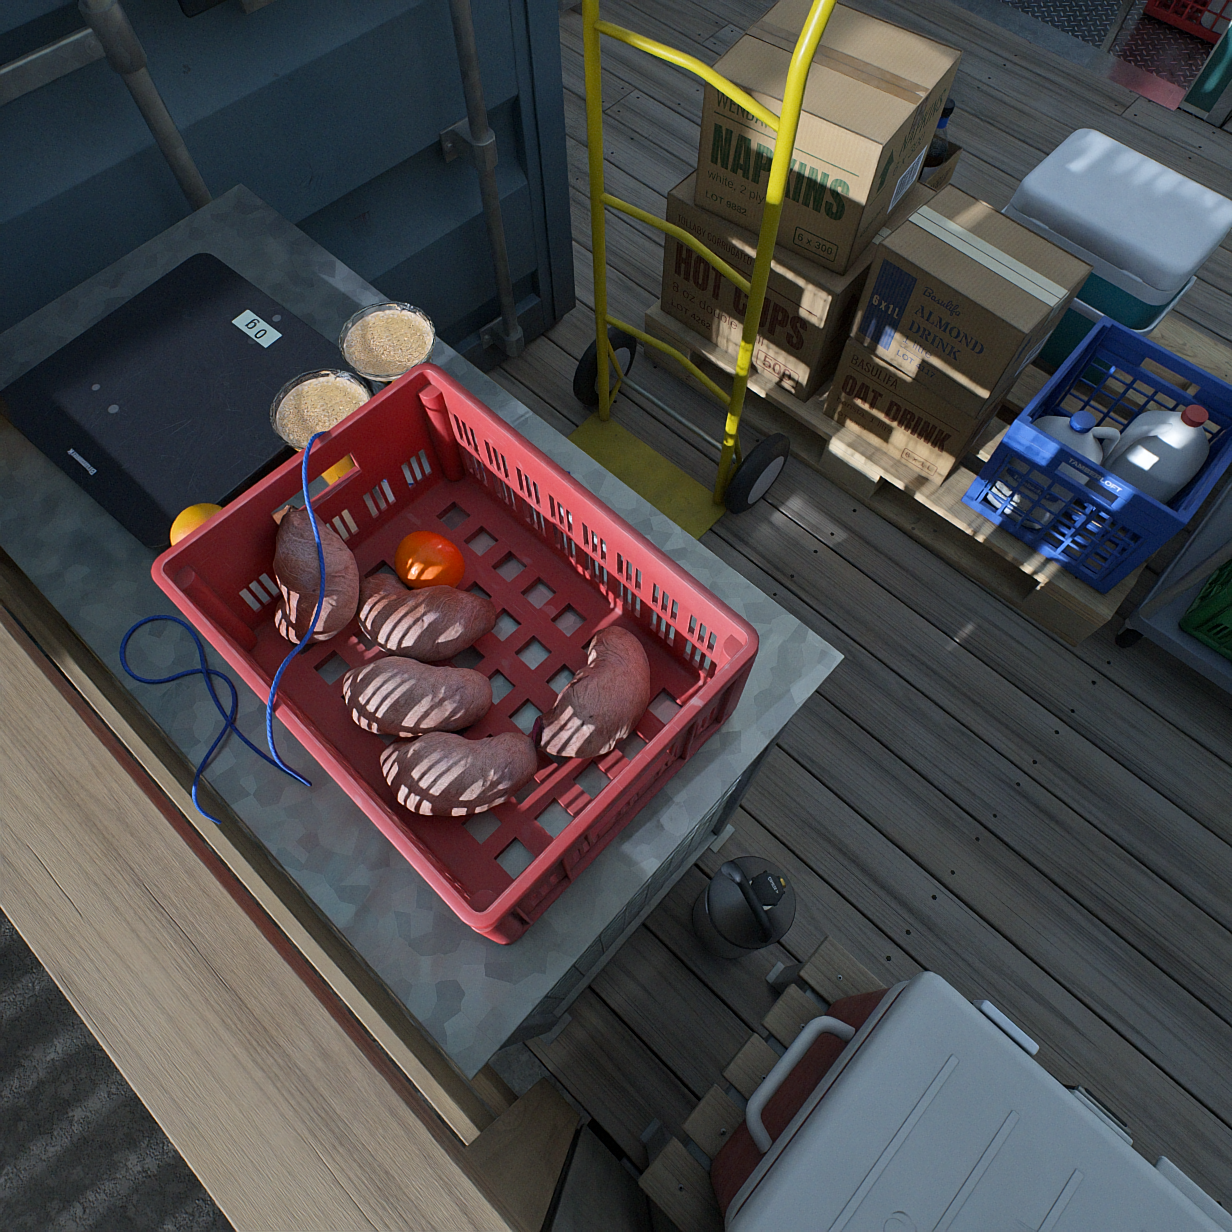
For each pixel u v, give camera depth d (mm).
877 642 1813
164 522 872
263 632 833
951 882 1607
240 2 1161
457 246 1750
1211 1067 1477
